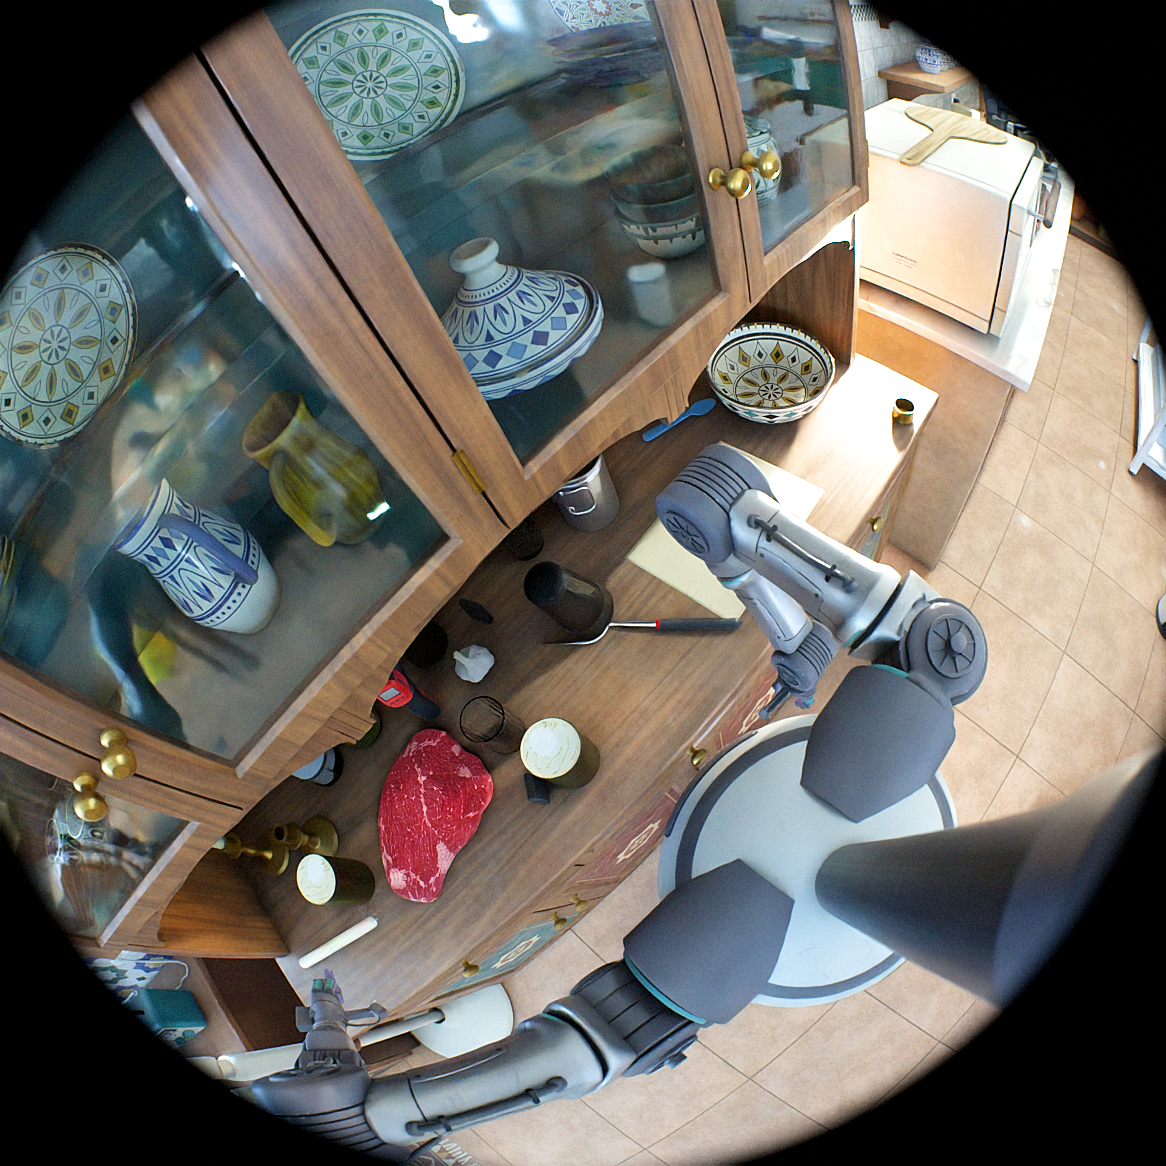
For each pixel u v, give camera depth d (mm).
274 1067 589
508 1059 242
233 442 560
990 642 1383
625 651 823
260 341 278
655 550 894
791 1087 902
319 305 282
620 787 723
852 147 561
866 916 158
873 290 1062
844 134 569
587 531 944
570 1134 965
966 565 1529
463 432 415
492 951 845
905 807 307
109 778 311
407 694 756
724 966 282
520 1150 948
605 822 703
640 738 751
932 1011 886
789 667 569
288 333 285
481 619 906
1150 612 1145
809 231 586
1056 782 1083
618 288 637
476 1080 223
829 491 851
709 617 811
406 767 807
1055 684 1226
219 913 632
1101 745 1056
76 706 273
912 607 375
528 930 956
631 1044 269
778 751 374
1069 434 1583
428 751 810
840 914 214
